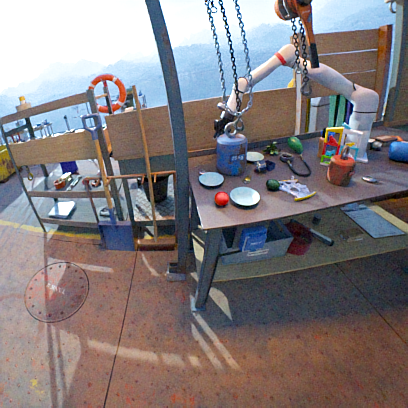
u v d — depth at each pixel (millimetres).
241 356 413
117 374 498
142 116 1096
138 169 1235
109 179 1219
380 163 323
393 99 437
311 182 449
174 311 760
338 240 498
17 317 867
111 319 809
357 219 510
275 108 803
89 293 1025
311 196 398
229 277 667
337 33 531
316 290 483
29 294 1055
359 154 391
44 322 831
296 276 609
